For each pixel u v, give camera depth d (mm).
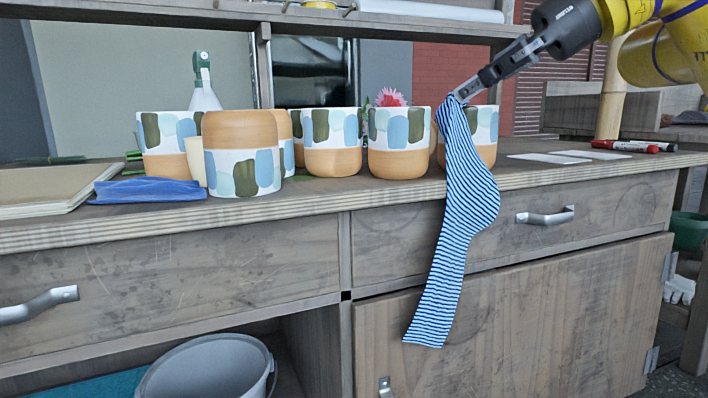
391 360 554
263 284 466
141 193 420
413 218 533
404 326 550
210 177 429
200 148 469
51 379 893
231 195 423
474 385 637
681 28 418
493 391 660
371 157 523
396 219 522
